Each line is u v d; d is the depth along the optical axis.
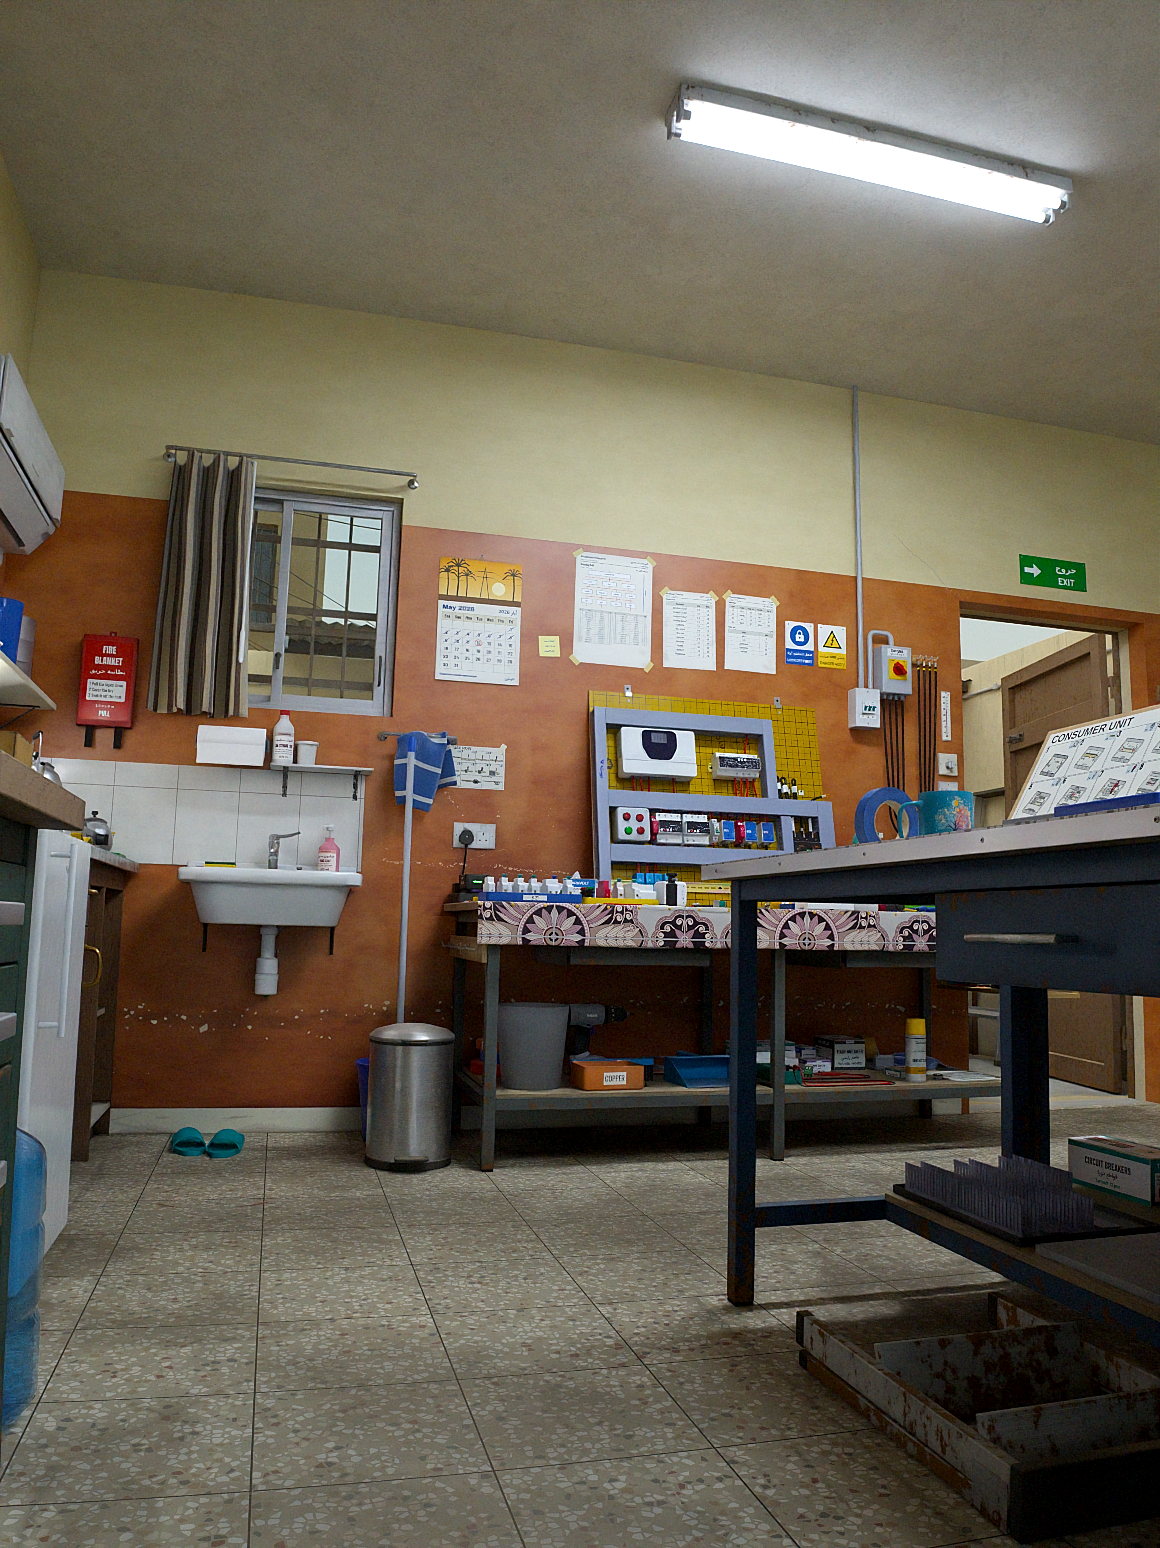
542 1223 2.584
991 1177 2.025
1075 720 5.234
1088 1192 2.125
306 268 3.758
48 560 3.639
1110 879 1.169
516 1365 1.727
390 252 3.661
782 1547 1.207
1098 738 2.056
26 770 1.097
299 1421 1.499
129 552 3.711
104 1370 1.638
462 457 4.062
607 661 4.109
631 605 4.162
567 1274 2.202
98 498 3.706
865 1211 2.118
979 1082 3.564
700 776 4.073
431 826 3.865
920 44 2.701
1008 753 5.916
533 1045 3.241
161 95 2.927
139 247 3.633
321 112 2.999
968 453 4.653
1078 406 4.605
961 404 4.633
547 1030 3.254
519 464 4.117
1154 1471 1.254
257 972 3.410
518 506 4.095
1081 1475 1.229
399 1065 3.127
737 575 4.294
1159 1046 4.552
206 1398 1.559
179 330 3.848
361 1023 3.720
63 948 1.944
